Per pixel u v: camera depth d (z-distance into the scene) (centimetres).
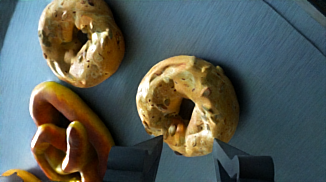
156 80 35.7
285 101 33.8
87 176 44.4
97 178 44.4
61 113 47.4
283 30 31.9
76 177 47.7
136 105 41.6
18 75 49.0
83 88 44.3
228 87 34.2
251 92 35.0
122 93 41.9
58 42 40.5
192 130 36.3
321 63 31.2
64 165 44.6
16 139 53.6
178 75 34.5
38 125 46.3
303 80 32.4
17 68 48.6
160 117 37.6
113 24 38.1
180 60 34.8
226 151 26.3
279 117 34.5
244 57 34.3
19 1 44.8
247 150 37.1
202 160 40.0
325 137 33.1
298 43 31.6
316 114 32.8
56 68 41.4
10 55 48.5
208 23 34.8
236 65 34.9
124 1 38.1
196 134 36.1
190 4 35.0
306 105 33.0
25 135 52.3
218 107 33.7
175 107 37.2
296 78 32.7
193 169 40.9
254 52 33.7
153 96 36.3
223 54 35.1
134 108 41.8
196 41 35.9
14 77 49.5
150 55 38.7
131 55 39.8
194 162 40.5
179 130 37.1
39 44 45.4
